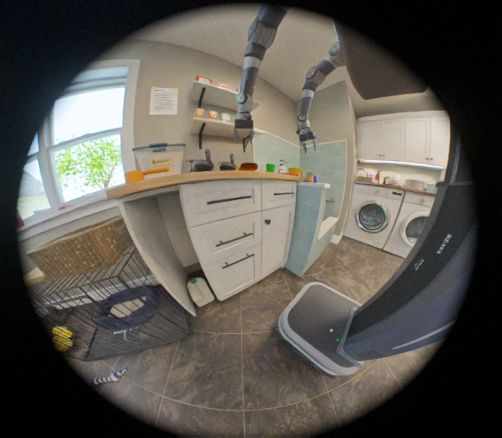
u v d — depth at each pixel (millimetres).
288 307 409
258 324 487
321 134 929
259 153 949
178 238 775
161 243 512
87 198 294
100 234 154
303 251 751
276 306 602
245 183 428
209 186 350
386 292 148
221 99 480
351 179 865
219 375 201
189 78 316
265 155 997
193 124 454
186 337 371
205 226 389
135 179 209
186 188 306
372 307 173
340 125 685
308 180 598
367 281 566
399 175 681
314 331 265
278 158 1109
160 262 407
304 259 756
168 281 407
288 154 1182
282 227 698
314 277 795
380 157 752
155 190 262
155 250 396
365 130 749
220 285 533
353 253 970
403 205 543
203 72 327
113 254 193
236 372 221
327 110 692
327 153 984
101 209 349
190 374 180
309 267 926
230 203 428
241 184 419
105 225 178
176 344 315
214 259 458
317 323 295
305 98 283
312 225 641
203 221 378
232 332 440
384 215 735
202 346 338
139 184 199
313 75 165
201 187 335
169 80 258
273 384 157
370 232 933
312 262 925
